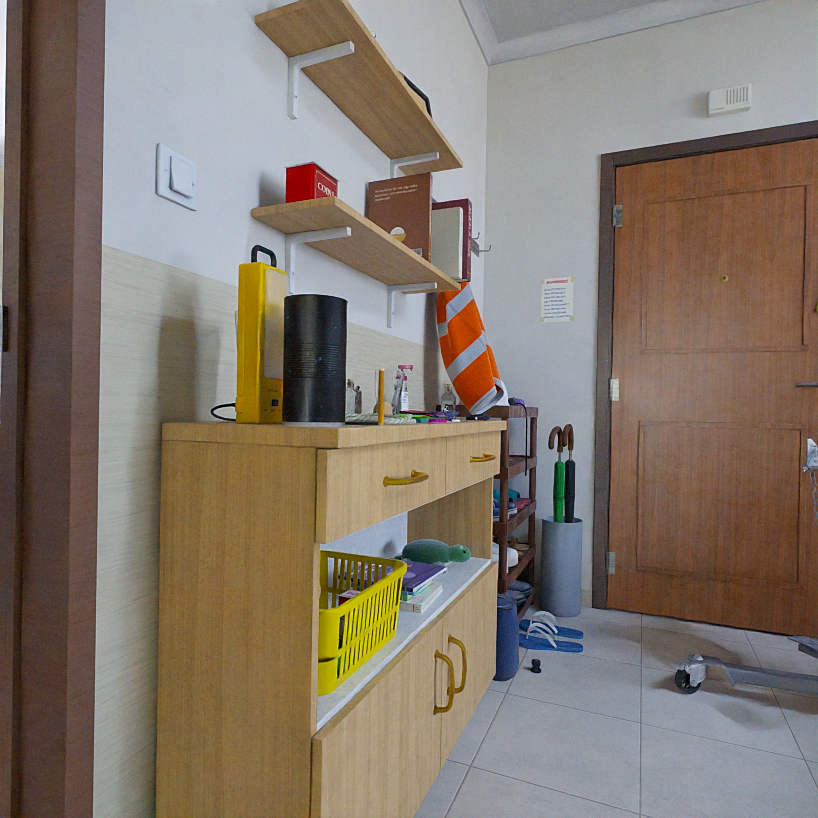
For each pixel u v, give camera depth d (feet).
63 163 2.589
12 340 2.673
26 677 2.686
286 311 2.790
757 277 7.603
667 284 8.047
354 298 5.093
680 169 7.984
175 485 3.004
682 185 7.973
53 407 2.613
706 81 7.849
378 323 5.561
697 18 7.896
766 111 7.560
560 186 8.646
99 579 2.743
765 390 7.562
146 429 2.986
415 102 4.659
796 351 7.423
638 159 8.173
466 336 6.483
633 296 8.228
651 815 4.088
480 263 8.944
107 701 2.798
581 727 5.216
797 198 7.423
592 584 8.414
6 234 2.756
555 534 8.044
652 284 8.126
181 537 2.986
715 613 7.793
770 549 7.534
